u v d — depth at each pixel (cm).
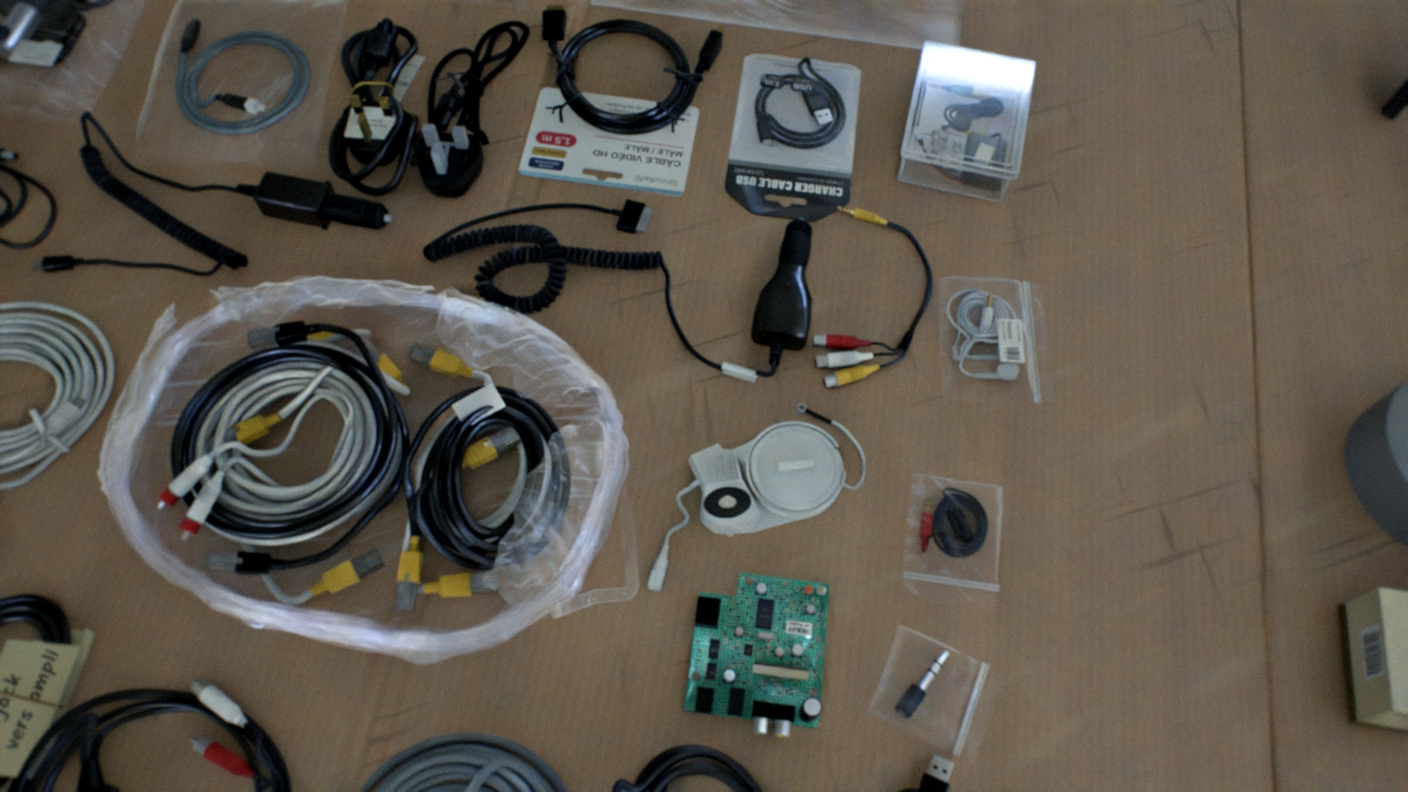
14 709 62.8
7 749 61.8
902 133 84.1
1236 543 69.8
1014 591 68.2
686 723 64.3
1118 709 65.1
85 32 87.2
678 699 64.9
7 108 83.7
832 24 89.0
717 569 68.5
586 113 83.6
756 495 69.8
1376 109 86.0
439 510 66.9
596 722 64.2
